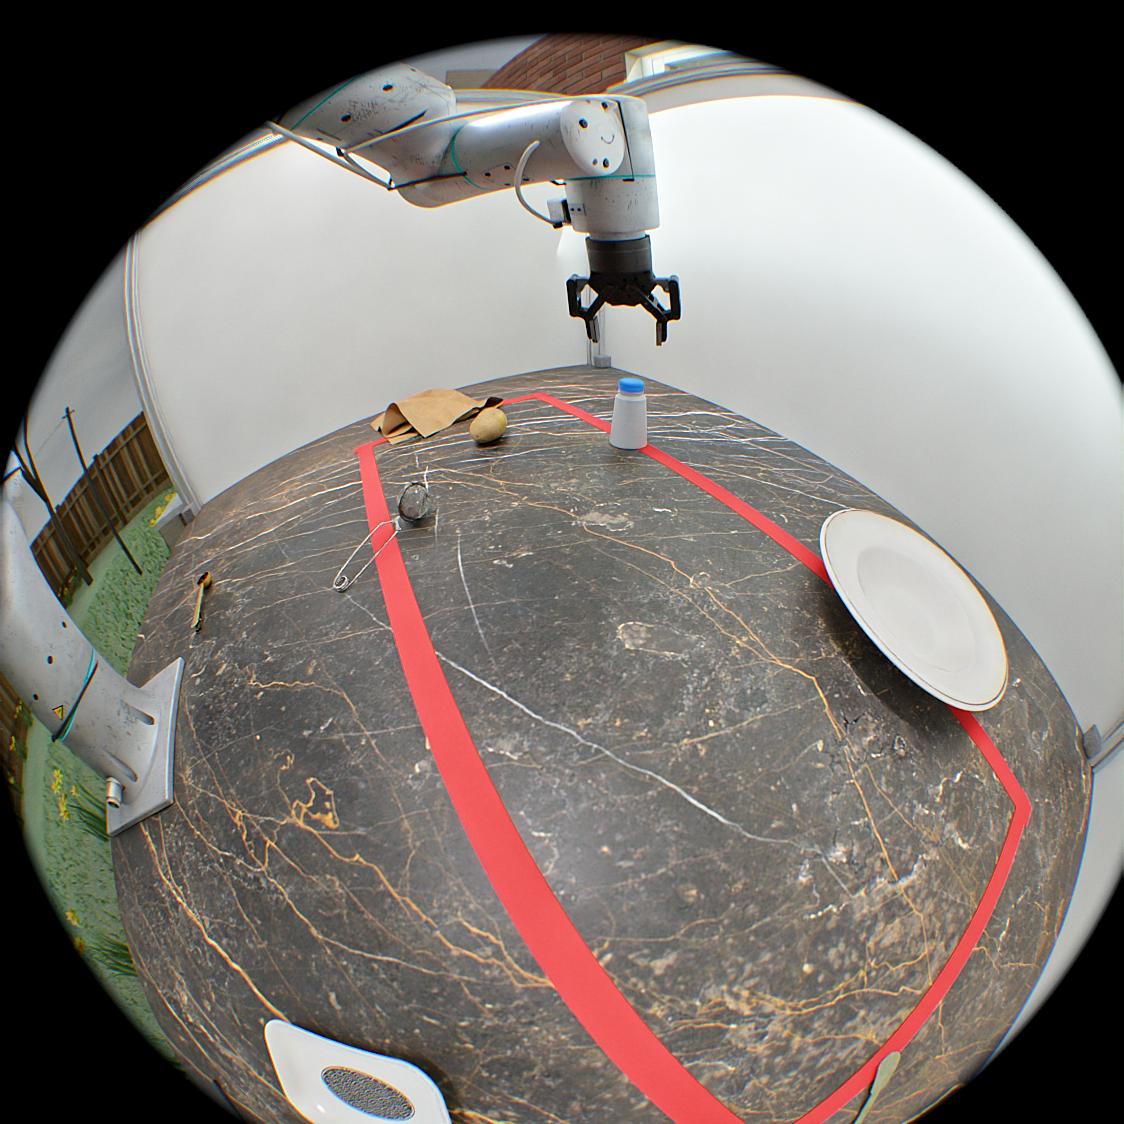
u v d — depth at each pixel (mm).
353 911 170
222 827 187
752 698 272
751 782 230
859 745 238
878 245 205
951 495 366
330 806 216
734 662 294
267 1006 96
